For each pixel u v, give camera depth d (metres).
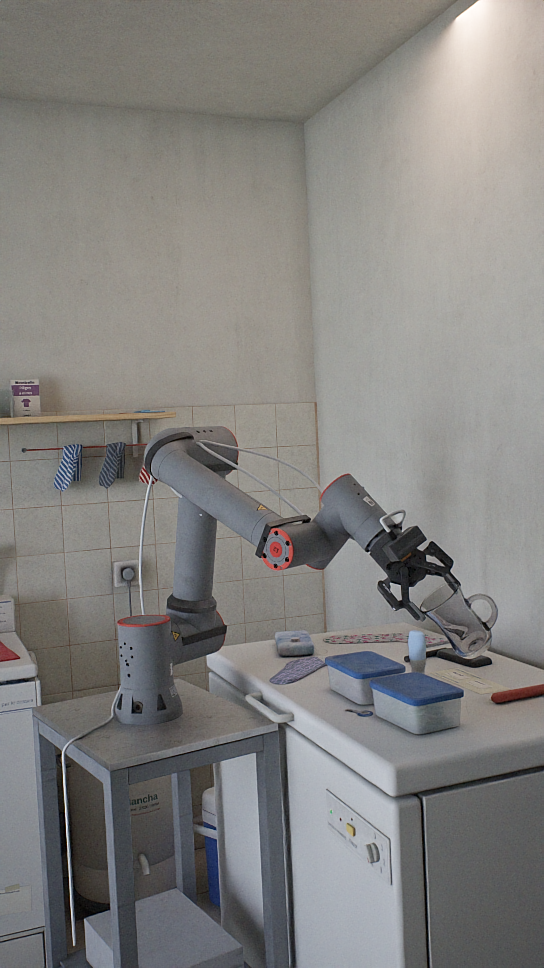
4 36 2.479
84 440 3.040
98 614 3.074
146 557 3.128
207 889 2.936
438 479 2.620
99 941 2.088
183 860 2.341
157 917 2.156
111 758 1.797
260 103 3.076
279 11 2.406
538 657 2.252
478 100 2.336
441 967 1.596
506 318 2.286
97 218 3.040
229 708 2.087
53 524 3.011
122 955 1.792
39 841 2.389
